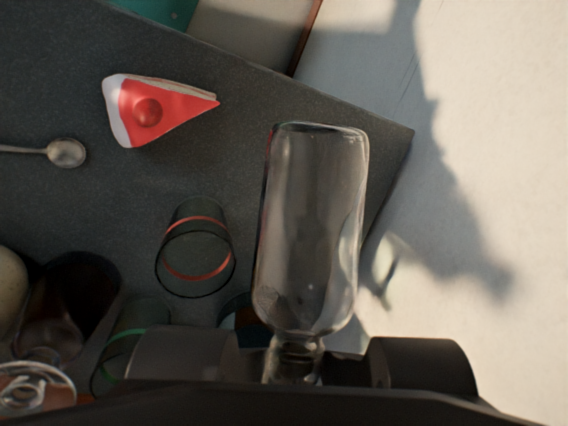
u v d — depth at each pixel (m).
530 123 0.346
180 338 0.080
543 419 0.261
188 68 0.366
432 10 0.564
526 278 0.304
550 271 0.288
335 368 0.120
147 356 0.076
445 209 0.411
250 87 0.387
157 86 0.305
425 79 0.524
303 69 1.135
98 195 0.381
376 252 0.503
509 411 0.284
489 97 0.403
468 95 0.434
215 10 1.194
